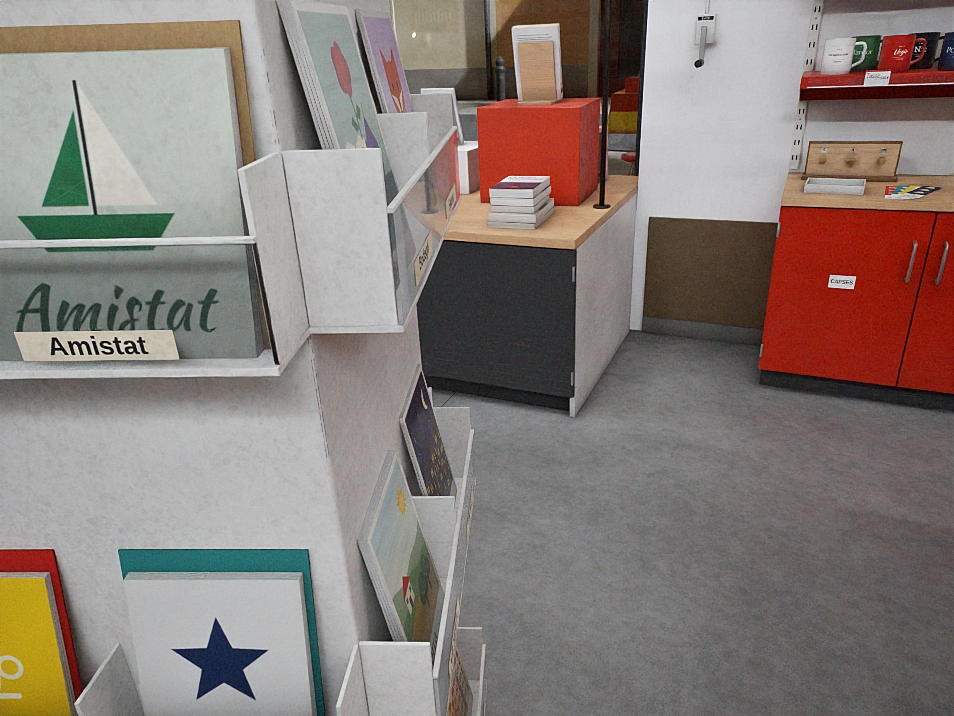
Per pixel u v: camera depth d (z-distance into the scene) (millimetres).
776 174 2506
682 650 1438
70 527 420
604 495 1919
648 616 1522
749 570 1638
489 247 2160
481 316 2272
